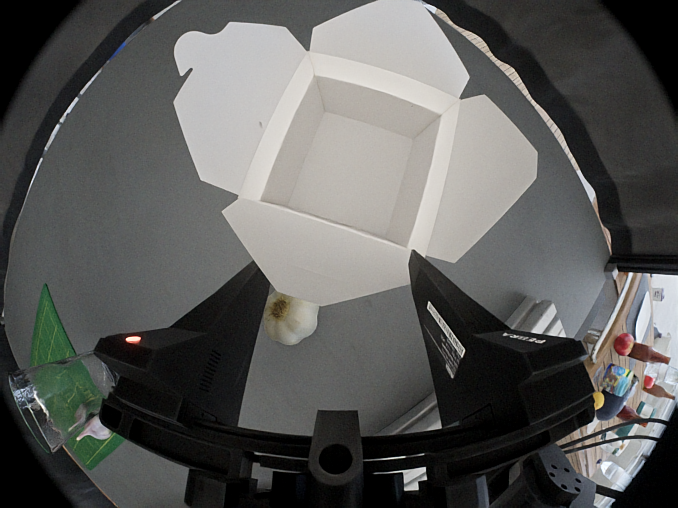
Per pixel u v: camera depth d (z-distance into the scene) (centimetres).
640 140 9.2
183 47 6.9
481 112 12.0
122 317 19.4
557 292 20.7
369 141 19.8
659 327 84.3
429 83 13.3
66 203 18.8
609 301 80.6
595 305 21.3
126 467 19.5
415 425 18.5
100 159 19.0
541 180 20.4
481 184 11.4
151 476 19.7
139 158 19.2
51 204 18.7
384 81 14.5
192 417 5.0
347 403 20.2
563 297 20.7
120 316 19.4
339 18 10.9
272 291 19.9
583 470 44.9
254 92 11.5
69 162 18.7
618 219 17.4
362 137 19.8
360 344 20.1
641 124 8.0
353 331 20.1
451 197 12.9
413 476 16.4
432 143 16.2
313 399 20.1
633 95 7.1
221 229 19.7
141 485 19.6
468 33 111.0
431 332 9.0
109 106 18.8
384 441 5.1
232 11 19.1
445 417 7.5
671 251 9.3
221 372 7.0
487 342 5.5
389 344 20.2
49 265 18.8
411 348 20.2
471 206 11.7
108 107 18.8
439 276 9.0
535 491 5.8
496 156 10.9
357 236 13.3
